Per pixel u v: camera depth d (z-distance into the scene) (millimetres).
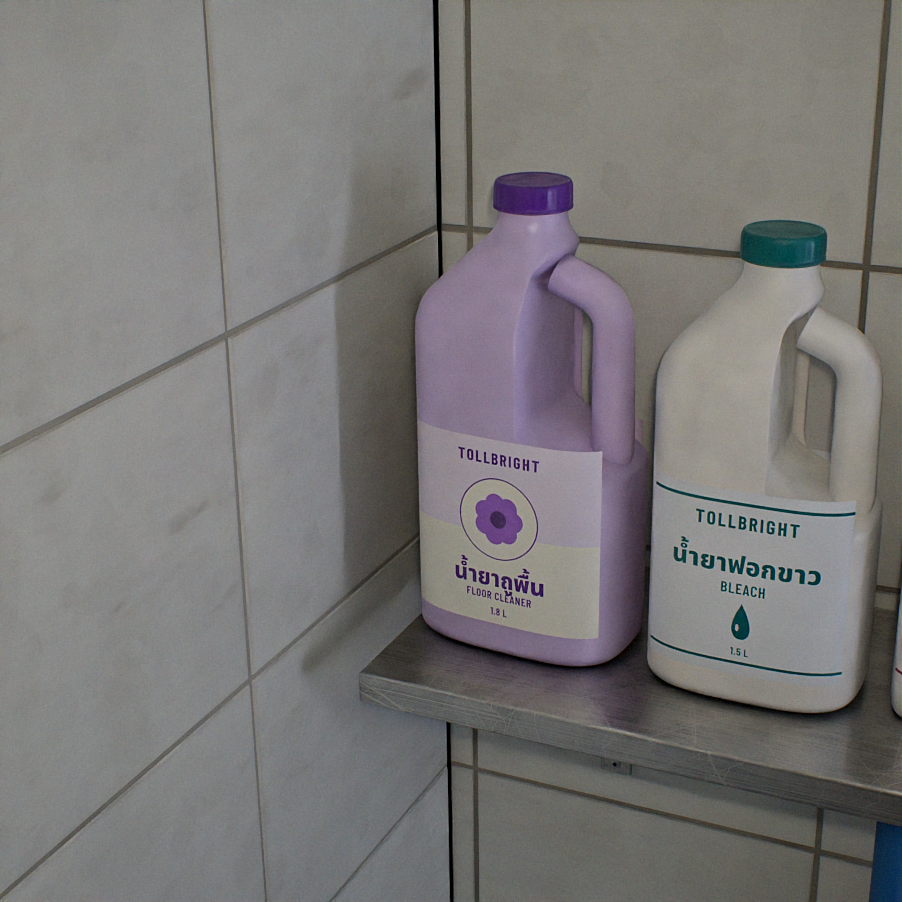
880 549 972
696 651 871
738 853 1091
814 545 822
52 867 741
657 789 1101
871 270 918
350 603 985
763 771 822
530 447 870
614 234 975
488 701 883
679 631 873
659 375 841
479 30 967
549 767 1134
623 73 938
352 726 1013
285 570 904
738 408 812
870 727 851
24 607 694
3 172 642
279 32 815
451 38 976
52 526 704
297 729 945
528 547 892
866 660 881
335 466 941
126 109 709
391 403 997
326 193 884
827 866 1065
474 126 990
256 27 795
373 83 915
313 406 906
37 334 676
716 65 913
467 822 1184
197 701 838
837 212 913
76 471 714
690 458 835
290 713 934
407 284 993
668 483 849
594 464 863
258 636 887
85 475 721
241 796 895
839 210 912
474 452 889
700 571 853
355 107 900
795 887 1081
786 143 912
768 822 1073
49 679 718
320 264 889
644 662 920
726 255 951
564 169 974
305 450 905
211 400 808
